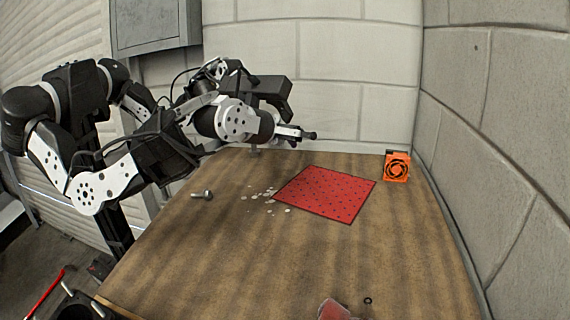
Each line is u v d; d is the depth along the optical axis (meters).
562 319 0.114
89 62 0.392
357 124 0.856
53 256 1.267
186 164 0.328
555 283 0.148
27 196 1.542
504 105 0.304
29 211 1.399
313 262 0.411
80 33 0.804
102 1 0.686
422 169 0.727
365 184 0.624
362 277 0.375
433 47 0.607
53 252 1.302
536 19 0.186
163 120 0.299
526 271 0.210
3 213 1.245
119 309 0.260
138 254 0.406
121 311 0.258
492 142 0.346
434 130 0.637
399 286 0.348
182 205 0.555
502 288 0.253
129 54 0.756
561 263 0.148
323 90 0.824
